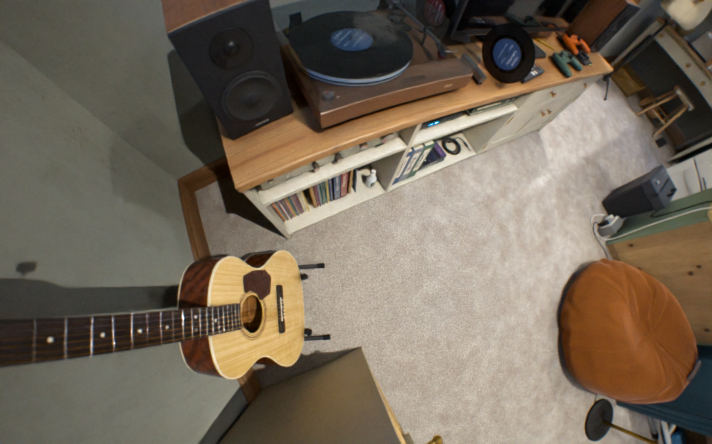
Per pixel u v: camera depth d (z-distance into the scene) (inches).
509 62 20.58
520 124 39.45
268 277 25.67
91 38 13.51
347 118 18.98
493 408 33.63
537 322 38.19
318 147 19.58
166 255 27.47
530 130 46.49
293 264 32.96
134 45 16.59
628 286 30.15
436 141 44.71
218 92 14.31
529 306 39.09
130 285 19.02
